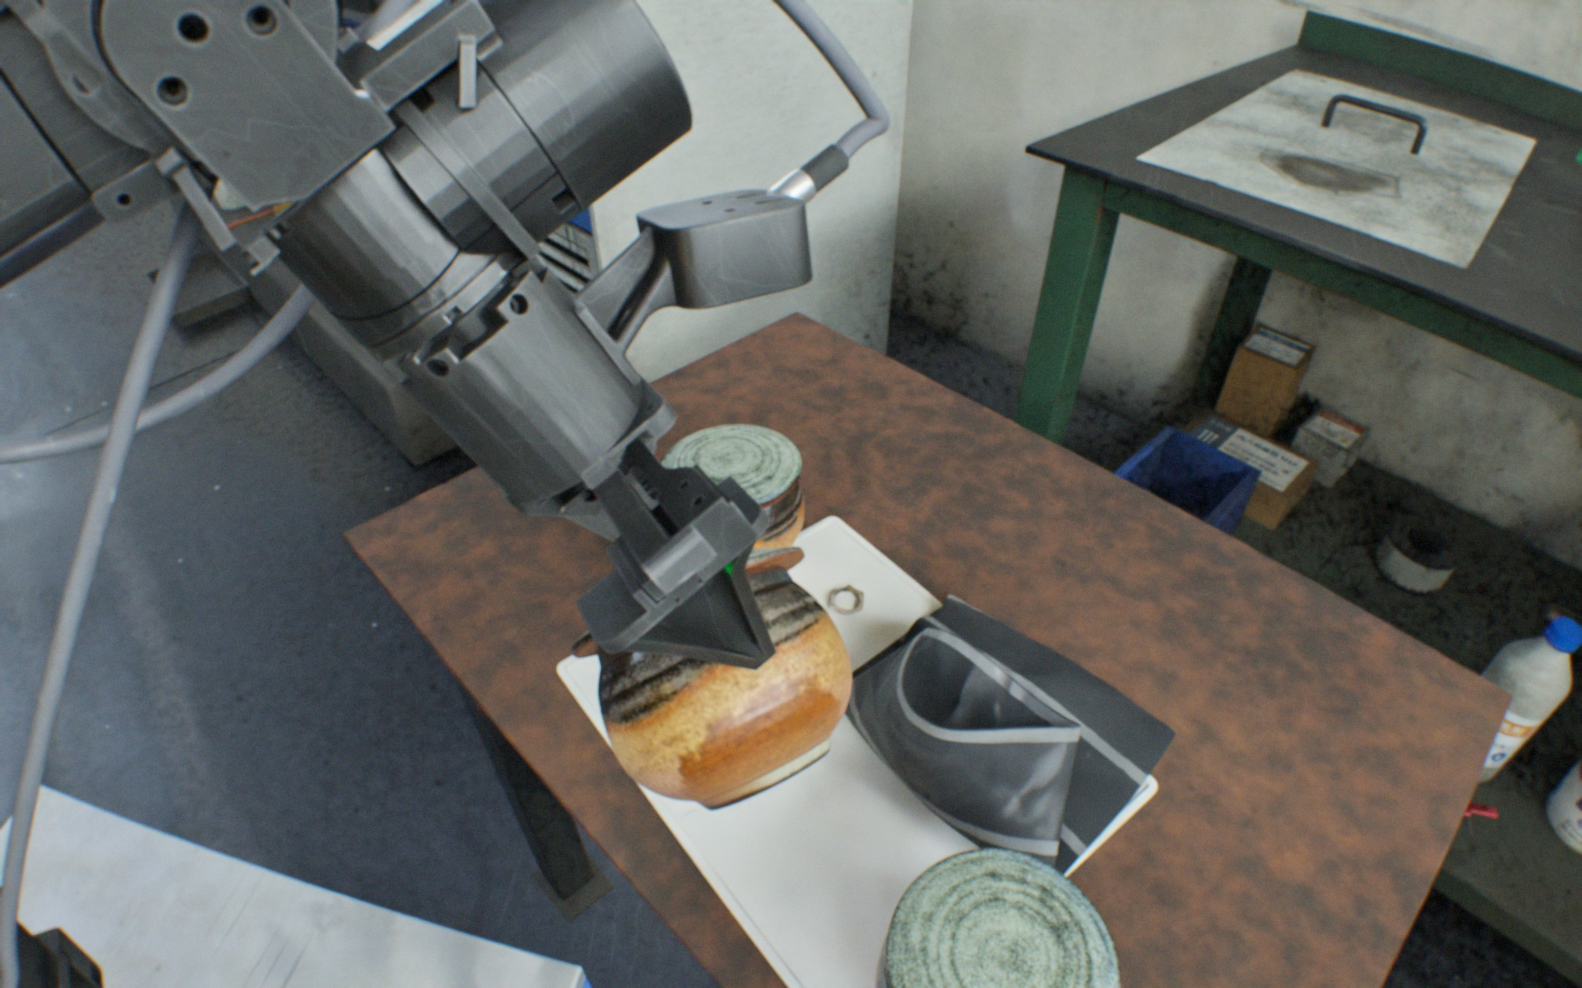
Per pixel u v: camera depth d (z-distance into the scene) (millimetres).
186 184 178
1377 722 564
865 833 511
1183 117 936
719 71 1115
